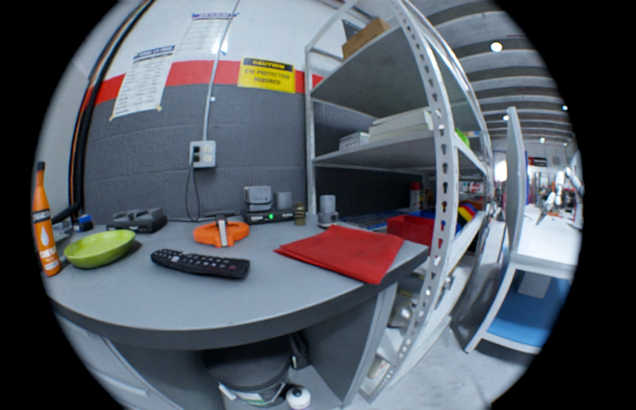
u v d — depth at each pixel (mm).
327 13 798
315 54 724
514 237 348
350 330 333
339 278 194
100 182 366
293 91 771
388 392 398
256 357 353
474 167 525
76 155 233
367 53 386
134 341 61
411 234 407
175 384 138
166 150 538
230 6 485
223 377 251
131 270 152
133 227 310
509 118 314
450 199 248
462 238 429
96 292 68
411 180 1320
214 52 547
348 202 992
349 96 713
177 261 180
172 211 577
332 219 422
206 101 575
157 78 439
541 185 4108
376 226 628
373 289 187
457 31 1646
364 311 294
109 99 307
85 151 277
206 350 336
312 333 538
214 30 505
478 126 701
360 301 178
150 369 102
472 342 407
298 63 763
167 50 414
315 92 686
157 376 105
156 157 519
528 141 4842
